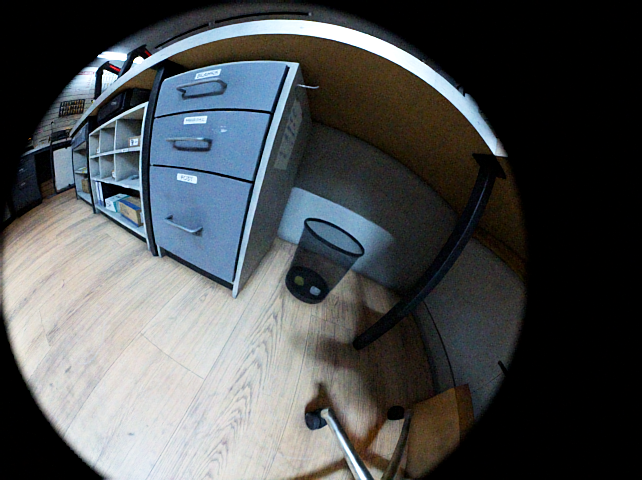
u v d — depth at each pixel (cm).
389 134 32.6
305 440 21.8
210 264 46.5
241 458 16.4
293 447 20.1
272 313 53.8
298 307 59.0
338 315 60.4
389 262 82.6
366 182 65.0
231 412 25.9
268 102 18.5
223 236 39.0
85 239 49.1
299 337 48.3
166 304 44.0
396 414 22.4
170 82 16.5
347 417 27.1
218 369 34.1
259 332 46.6
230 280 47.3
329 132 57.2
